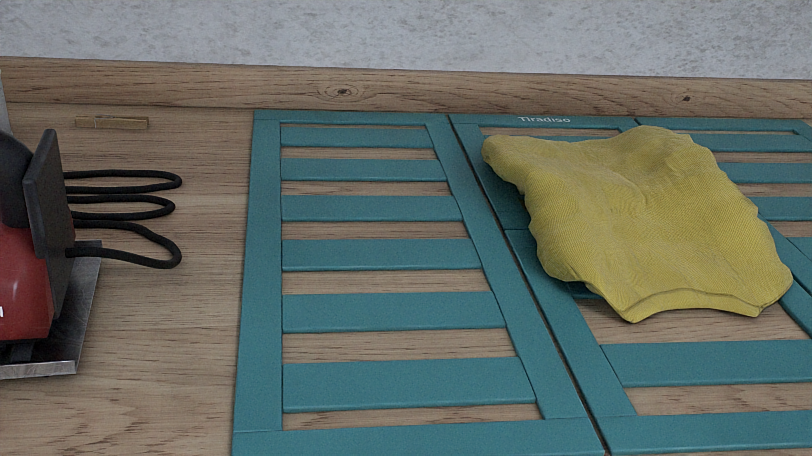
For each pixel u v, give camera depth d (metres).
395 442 0.483
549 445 0.491
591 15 0.954
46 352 0.523
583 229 0.645
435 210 0.743
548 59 0.975
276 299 0.601
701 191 0.711
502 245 0.697
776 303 0.660
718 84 1.007
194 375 0.528
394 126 0.924
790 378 0.568
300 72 0.923
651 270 0.659
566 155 0.802
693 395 0.550
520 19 0.944
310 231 0.702
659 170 0.756
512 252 0.697
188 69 0.903
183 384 0.520
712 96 1.015
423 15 0.925
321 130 0.885
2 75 0.879
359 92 0.945
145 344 0.552
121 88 0.904
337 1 0.903
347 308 0.598
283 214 0.714
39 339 0.515
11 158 0.495
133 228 0.674
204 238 0.678
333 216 0.718
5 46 0.879
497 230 0.719
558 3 0.941
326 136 0.872
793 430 0.521
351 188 0.780
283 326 0.573
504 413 0.519
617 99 0.998
